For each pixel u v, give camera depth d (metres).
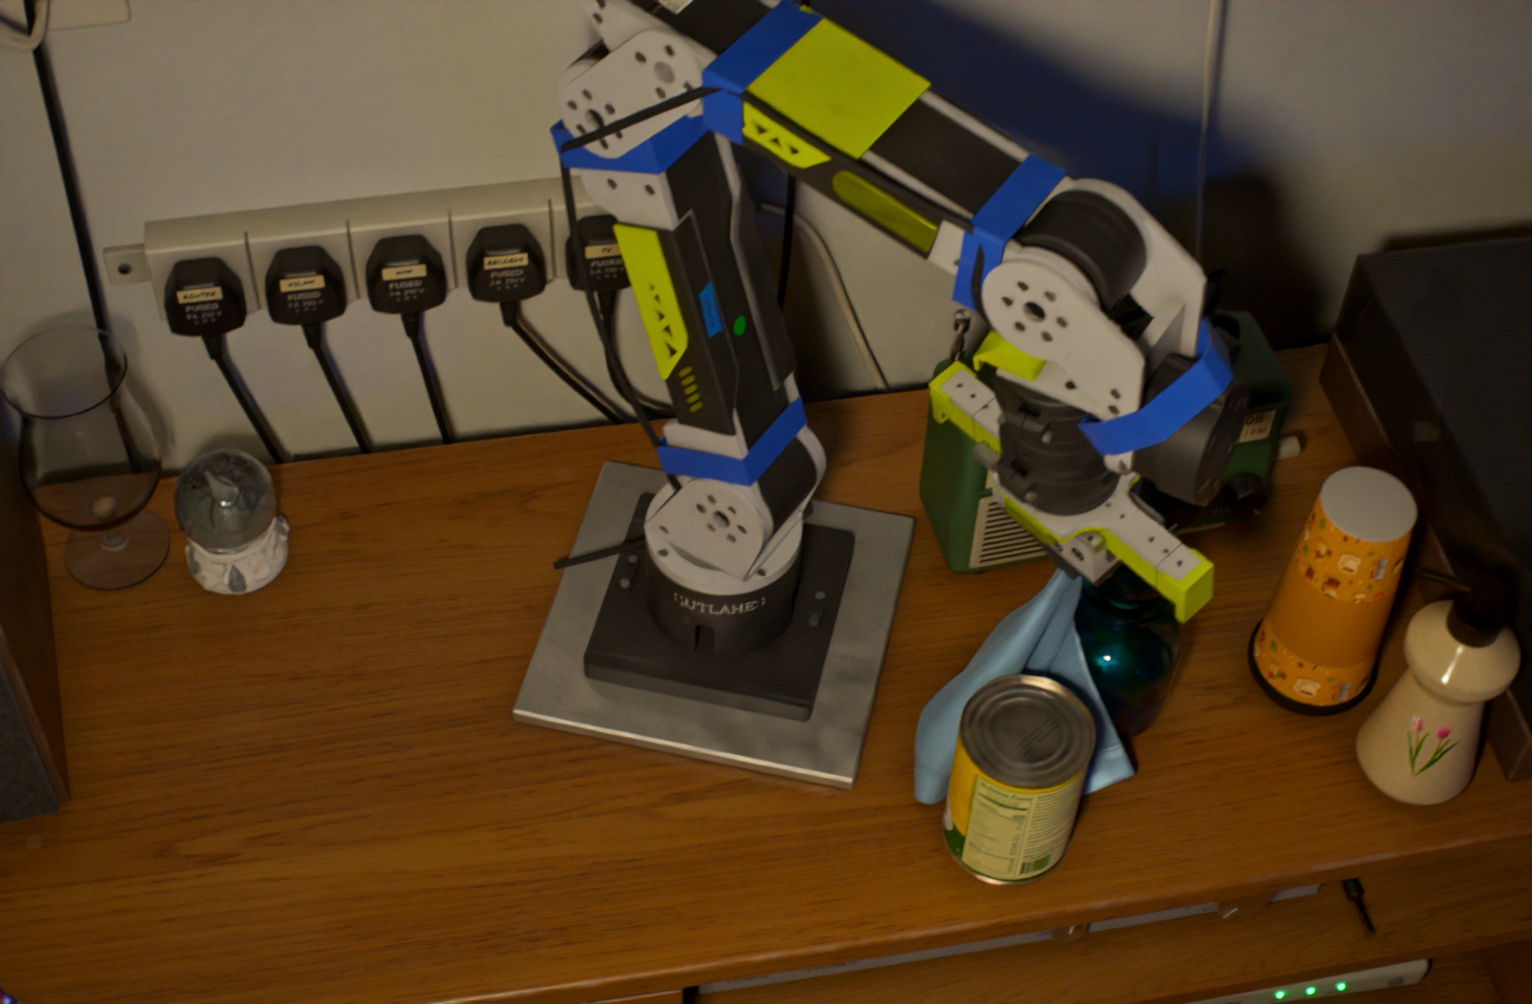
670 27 0.992
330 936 1.189
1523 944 1.578
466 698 1.301
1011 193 0.970
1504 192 1.536
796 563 1.277
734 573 1.239
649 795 1.259
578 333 1.470
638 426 1.454
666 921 1.204
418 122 1.308
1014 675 1.213
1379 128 1.464
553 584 1.361
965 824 1.204
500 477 1.419
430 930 1.194
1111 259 0.960
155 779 1.253
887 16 1.315
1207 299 1.563
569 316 1.456
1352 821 1.261
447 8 1.249
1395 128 1.467
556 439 1.444
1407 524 1.203
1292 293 1.576
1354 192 1.507
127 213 1.316
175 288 1.303
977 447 1.128
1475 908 1.447
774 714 1.285
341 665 1.314
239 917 1.194
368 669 1.312
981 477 1.293
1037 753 1.168
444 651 1.324
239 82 1.259
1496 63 1.437
